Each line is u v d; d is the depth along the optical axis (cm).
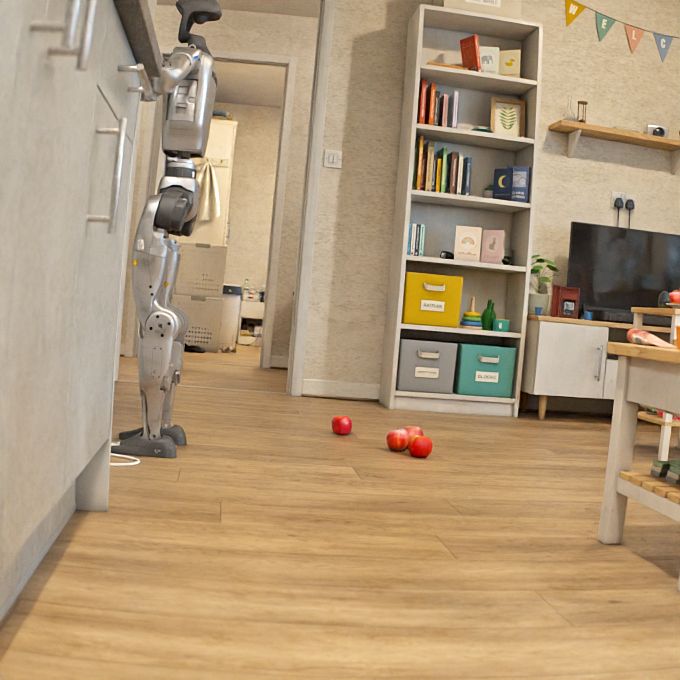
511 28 436.1
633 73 467.3
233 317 792.6
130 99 165.4
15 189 83.5
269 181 933.5
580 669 113.7
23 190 87.0
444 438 339.4
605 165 467.1
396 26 451.3
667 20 468.9
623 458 185.6
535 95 430.6
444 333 456.9
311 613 131.9
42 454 108.3
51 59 91.8
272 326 618.5
